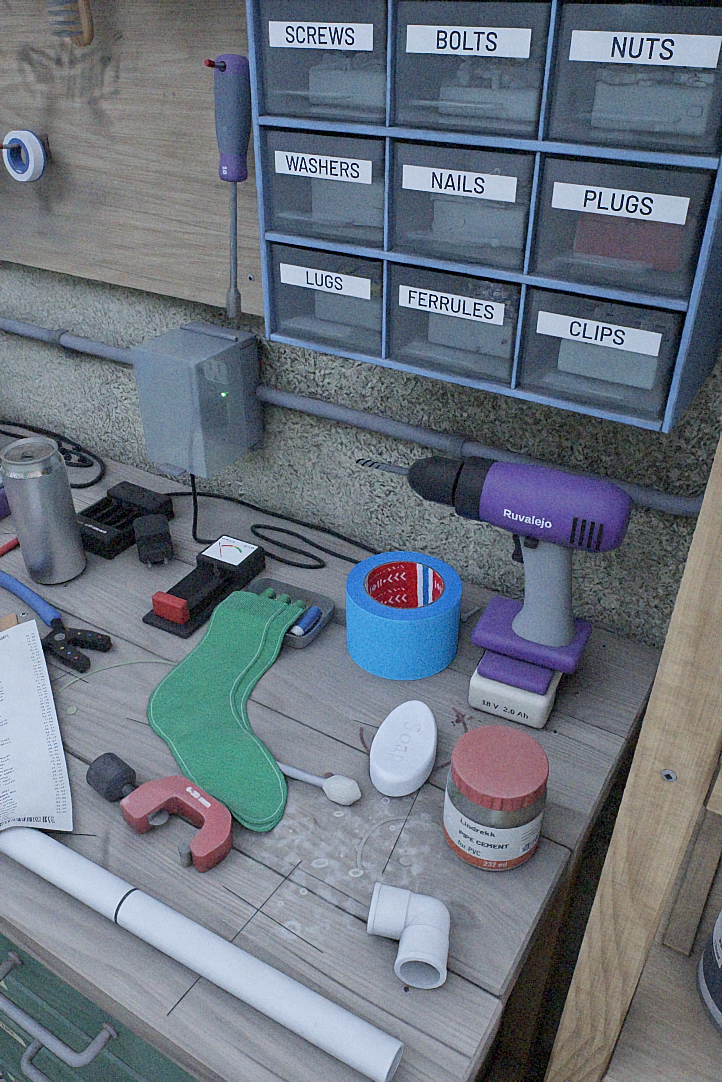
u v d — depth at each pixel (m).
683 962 0.656
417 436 0.878
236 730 0.755
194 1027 0.547
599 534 0.669
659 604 0.853
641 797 0.442
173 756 0.741
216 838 0.643
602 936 0.514
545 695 0.752
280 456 1.039
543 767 0.620
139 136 0.865
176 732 0.755
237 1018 0.552
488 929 0.606
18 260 1.058
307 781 0.706
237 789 0.704
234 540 0.971
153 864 0.649
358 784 0.716
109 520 1.025
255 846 0.664
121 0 0.798
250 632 0.854
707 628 0.373
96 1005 0.640
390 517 0.987
